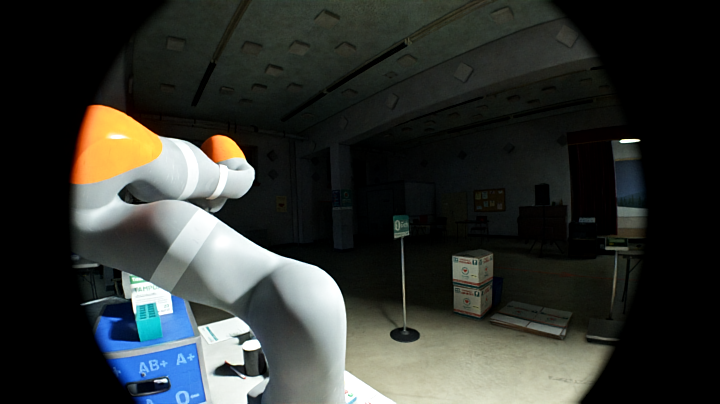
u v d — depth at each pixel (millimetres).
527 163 8394
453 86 4687
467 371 1827
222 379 765
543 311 2617
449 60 4700
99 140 263
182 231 329
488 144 9384
